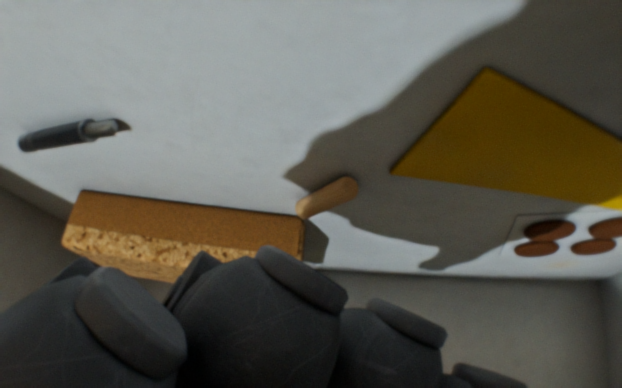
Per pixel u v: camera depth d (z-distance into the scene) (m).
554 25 0.058
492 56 0.067
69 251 0.232
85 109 0.100
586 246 0.150
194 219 0.156
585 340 0.210
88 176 0.148
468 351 0.221
